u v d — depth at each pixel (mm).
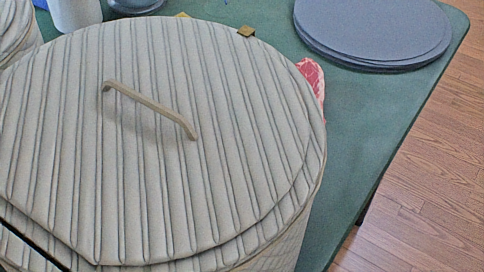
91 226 313
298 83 427
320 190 545
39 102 390
